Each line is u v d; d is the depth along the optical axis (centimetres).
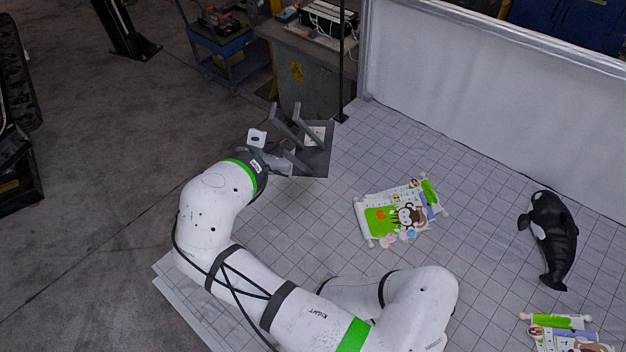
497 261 132.8
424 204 147.6
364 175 160.5
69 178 284.3
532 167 151.6
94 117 327.9
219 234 67.2
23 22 447.1
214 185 64.3
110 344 205.5
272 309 64.5
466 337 117.4
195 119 319.0
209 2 451.8
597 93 117.1
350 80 224.1
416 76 163.3
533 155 147.7
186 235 66.4
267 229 146.1
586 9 266.9
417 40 151.4
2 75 222.2
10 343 208.3
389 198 150.6
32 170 267.5
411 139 172.4
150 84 353.9
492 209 146.5
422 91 166.3
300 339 62.1
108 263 237.0
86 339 207.8
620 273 127.5
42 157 300.1
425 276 69.5
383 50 167.1
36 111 204.3
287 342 63.5
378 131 176.7
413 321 63.3
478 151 165.4
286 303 65.0
